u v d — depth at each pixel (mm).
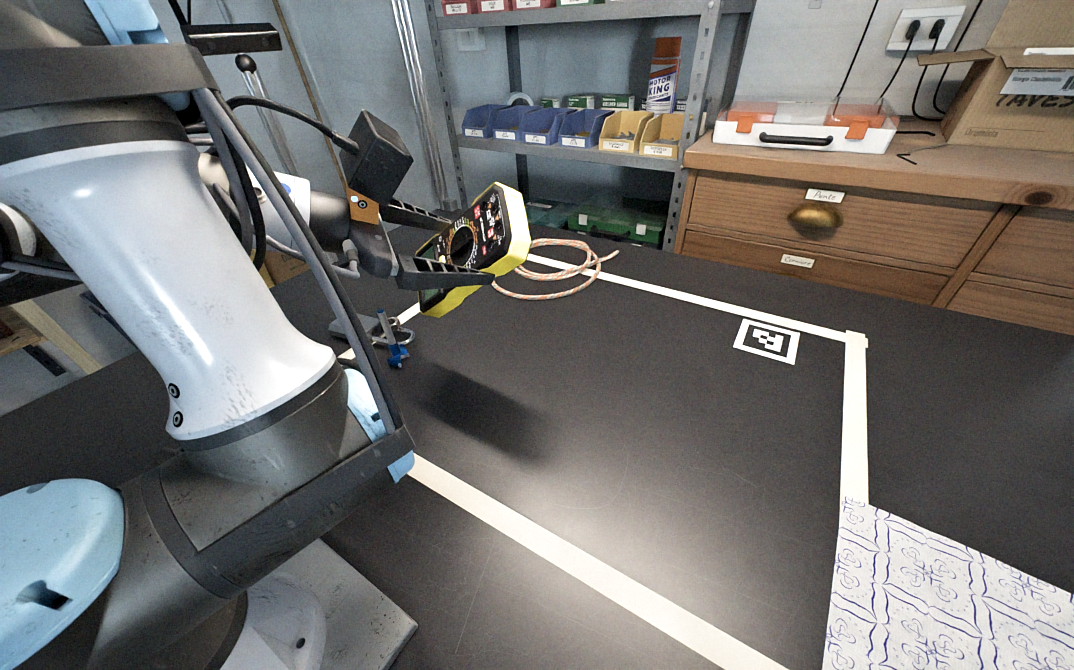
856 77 1048
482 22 1072
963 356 544
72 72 146
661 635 313
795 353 564
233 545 201
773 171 793
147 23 159
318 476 224
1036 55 679
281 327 221
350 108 2128
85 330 1696
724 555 358
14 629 150
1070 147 717
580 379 542
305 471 219
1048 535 359
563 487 417
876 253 794
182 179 182
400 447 247
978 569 337
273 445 207
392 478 263
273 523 211
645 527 380
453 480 429
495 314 674
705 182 888
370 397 250
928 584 332
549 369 561
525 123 1215
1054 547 351
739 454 439
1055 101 699
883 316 622
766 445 446
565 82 1454
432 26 1156
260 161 187
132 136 162
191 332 187
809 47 1065
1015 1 795
